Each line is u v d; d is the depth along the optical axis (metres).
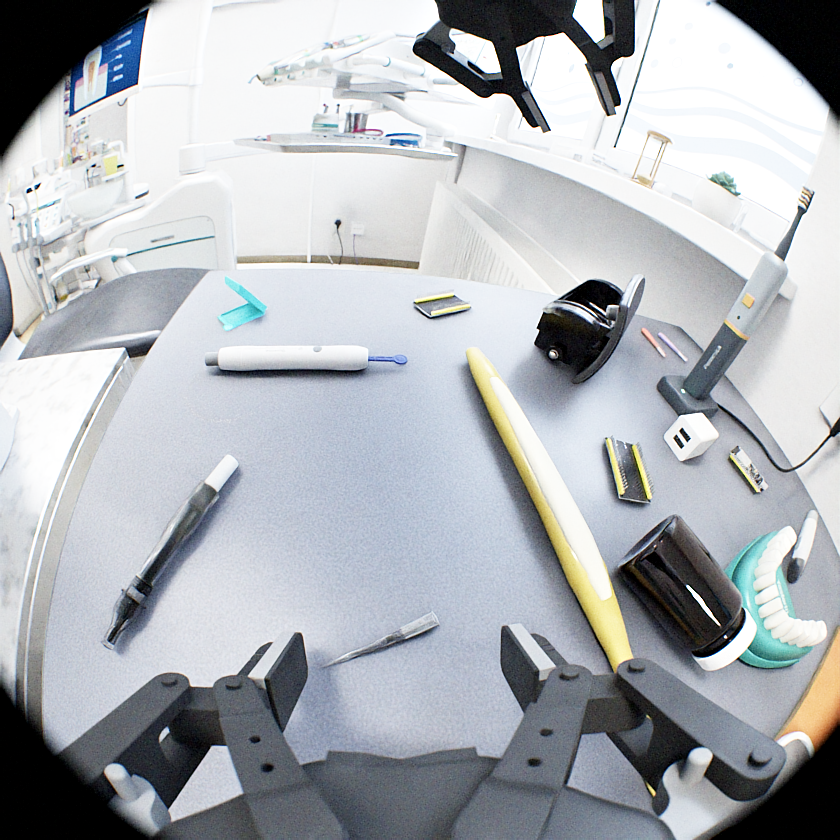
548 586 0.161
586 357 0.329
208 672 0.100
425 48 0.118
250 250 1.753
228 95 1.030
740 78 0.298
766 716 0.097
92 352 0.349
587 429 0.252
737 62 0.274
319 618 0.131
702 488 0.233
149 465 0.158
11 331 0.544
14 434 0.225
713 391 0.362
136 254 0.897
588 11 0.625
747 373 0.377
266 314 0.276
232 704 0.056
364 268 1.943
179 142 1.128
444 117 1.382
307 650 0.120
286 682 0.084
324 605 0.136
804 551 0.177
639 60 0.545
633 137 0.718
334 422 0.209
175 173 1.253
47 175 0.700
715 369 0.268
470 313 0.338
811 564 0.190
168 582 0.121
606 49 0.102
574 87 0.898
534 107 0.156
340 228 1.781
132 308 0.704
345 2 0.774
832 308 0.223
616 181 0.454
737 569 0.164
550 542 0.180
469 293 0.371
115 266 0.873
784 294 0.278
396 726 0.105
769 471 0.275
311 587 0.140
